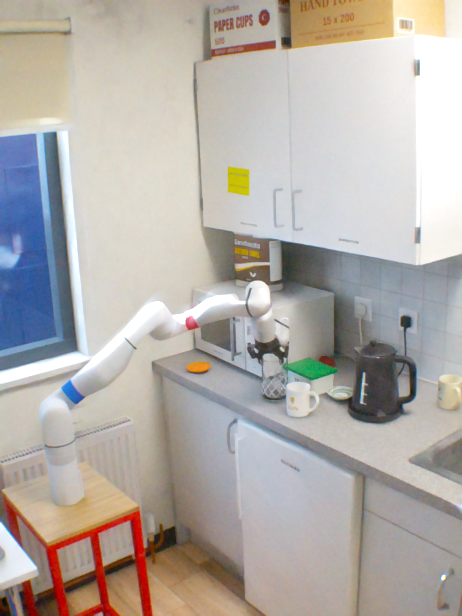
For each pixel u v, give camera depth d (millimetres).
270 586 2385
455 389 2127
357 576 2044
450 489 1705
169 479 2917
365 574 2017
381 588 1969
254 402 2316
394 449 1939
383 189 1989
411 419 2121
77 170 2393
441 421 2091
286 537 2245
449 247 2041
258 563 2417
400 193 1941
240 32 2423
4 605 2500
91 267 2501
